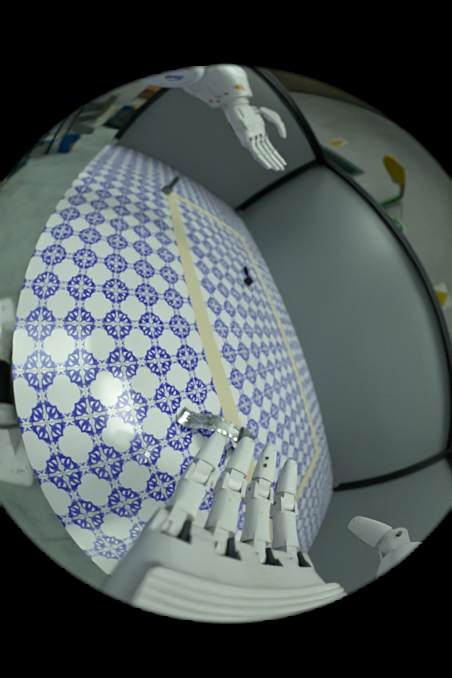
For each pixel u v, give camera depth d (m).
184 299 0.285
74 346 0.136
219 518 0.053
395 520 0.162
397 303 0.434
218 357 0.297
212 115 0.259
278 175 0.622
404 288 0.407
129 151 0.301
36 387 0.091
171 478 0.159
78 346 0.139
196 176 0.563
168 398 0.202
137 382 0.180
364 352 0.528
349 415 0.555
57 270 0.131
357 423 0.530
